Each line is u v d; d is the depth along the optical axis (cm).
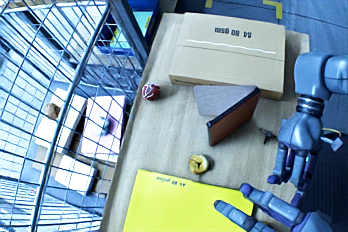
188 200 58.5
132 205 60.2
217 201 37.8
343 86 36.8
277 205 32.3
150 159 64.9
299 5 162.8
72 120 128.1
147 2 147.0
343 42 147.7
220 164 61.6
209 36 67.2
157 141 66.1
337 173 100.0
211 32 67.5
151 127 67.6
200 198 58.2
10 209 71.4
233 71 62.8
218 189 58.2
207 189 58.7
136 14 150.4
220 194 57.8
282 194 56.5
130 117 69.5
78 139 132.6
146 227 57.9
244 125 63.6
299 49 67.8
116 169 65.4
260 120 63.3
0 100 181.3
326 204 96.7
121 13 93.2
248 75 61.9
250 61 63.0
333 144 40.5
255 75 61.5
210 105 59.1
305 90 44.2
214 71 63.7
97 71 170.6
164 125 67.1
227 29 67.0
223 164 61.4
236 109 47.2
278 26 65.0
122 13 93.1
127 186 63.5
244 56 63.7
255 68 62.1
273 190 57.2
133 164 65.1
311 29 154.8
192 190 59.2
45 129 129.4
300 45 68.1
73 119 128.2
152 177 61.7
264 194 34.3
